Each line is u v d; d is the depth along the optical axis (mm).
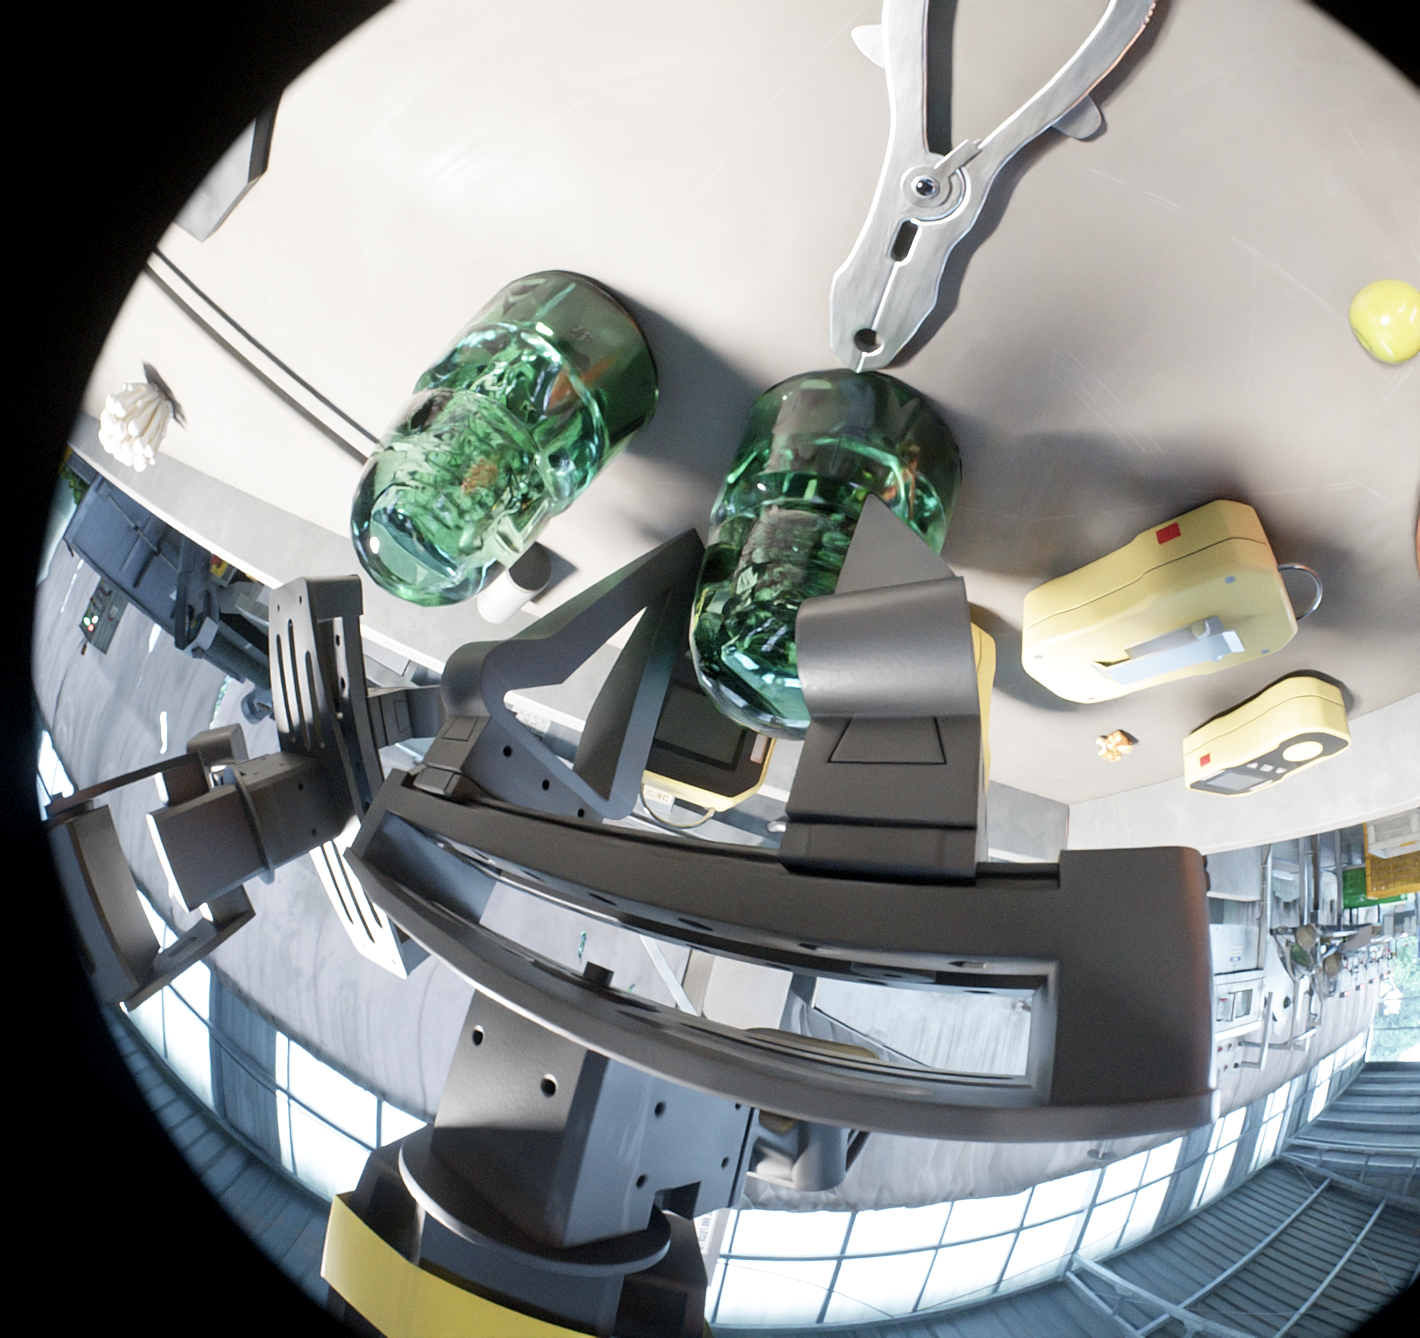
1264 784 258
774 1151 73
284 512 253
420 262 93
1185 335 97
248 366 94
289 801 85
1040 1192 2300
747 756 203
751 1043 52
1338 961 1430
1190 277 82
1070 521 175
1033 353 119
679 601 126
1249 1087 3057
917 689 51
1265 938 1667
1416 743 177
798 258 106
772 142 74
